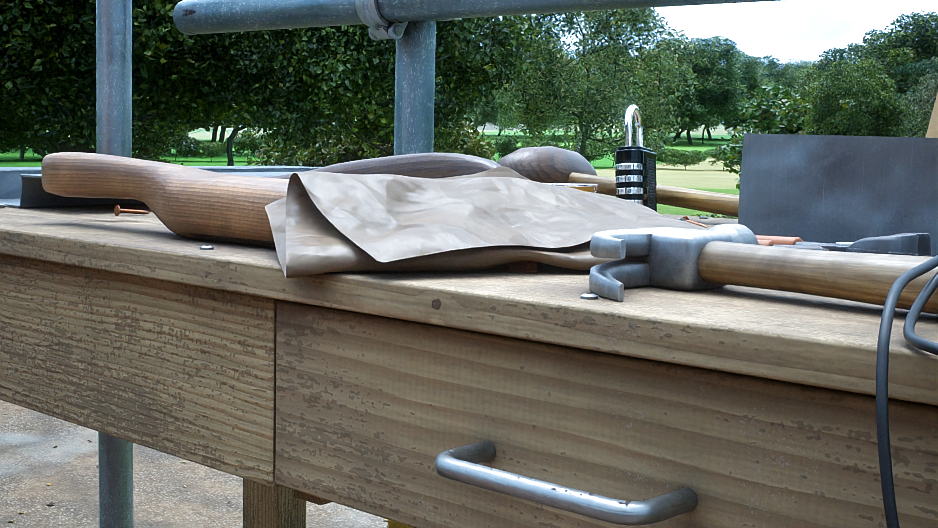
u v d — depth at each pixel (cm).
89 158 89.3
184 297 75.8
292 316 69.1
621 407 54.7
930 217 79.9
